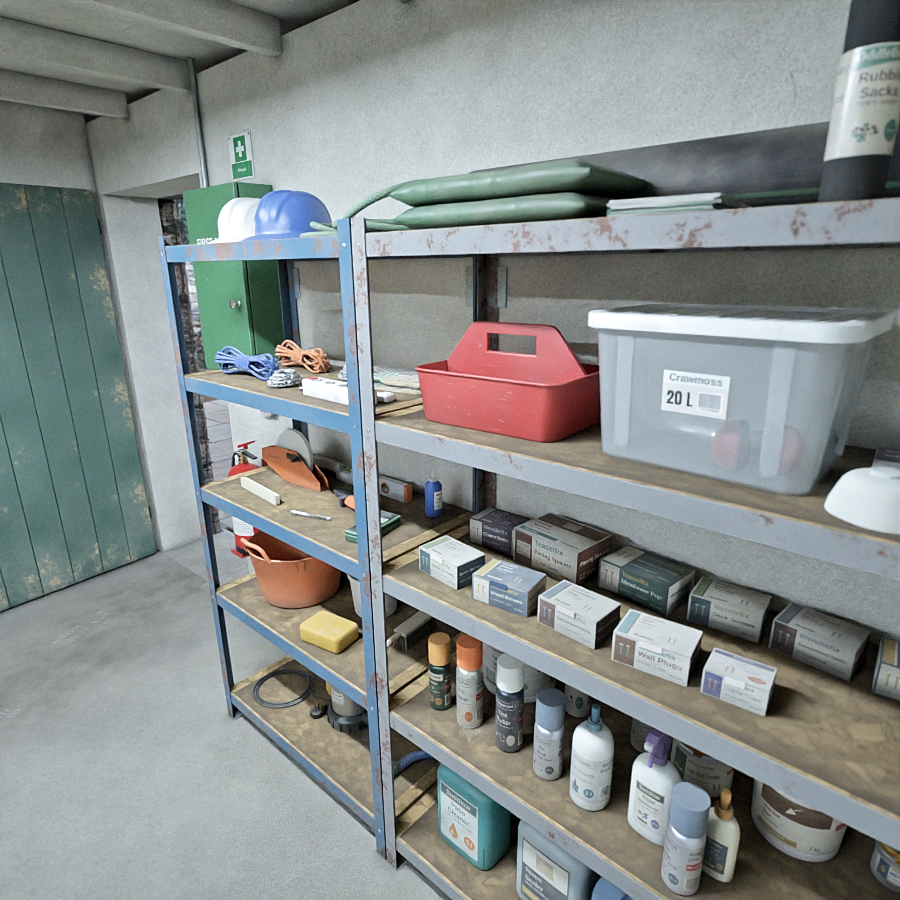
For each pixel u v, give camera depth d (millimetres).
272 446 2119
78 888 1677
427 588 1369
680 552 1386
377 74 1656
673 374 932
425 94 1564
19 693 2453
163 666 2608
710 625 1206
